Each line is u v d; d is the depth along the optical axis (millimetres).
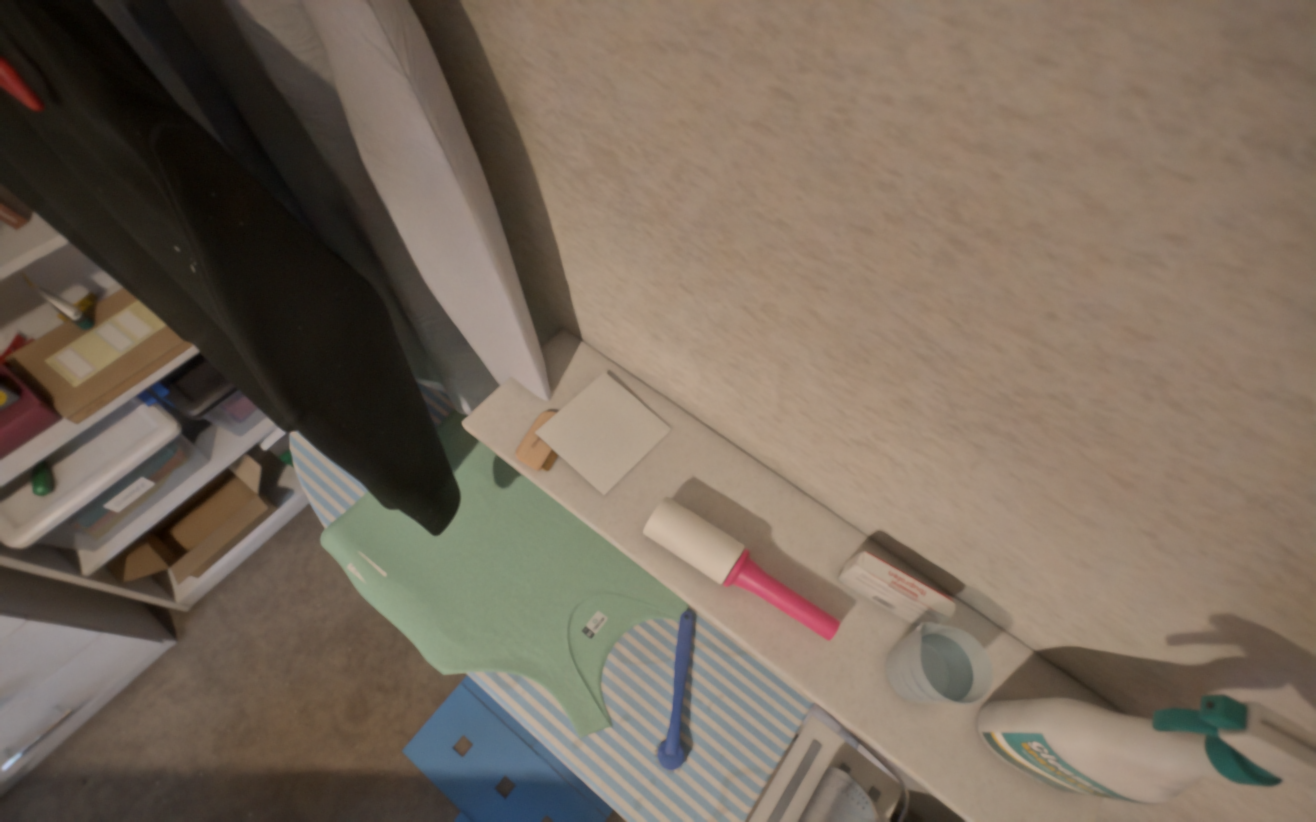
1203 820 644
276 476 1930
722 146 403
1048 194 297
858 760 923
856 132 336
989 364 393
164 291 711
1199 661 470
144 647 1629
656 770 887
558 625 972
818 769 915
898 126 319
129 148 353
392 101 430
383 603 977
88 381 1247
